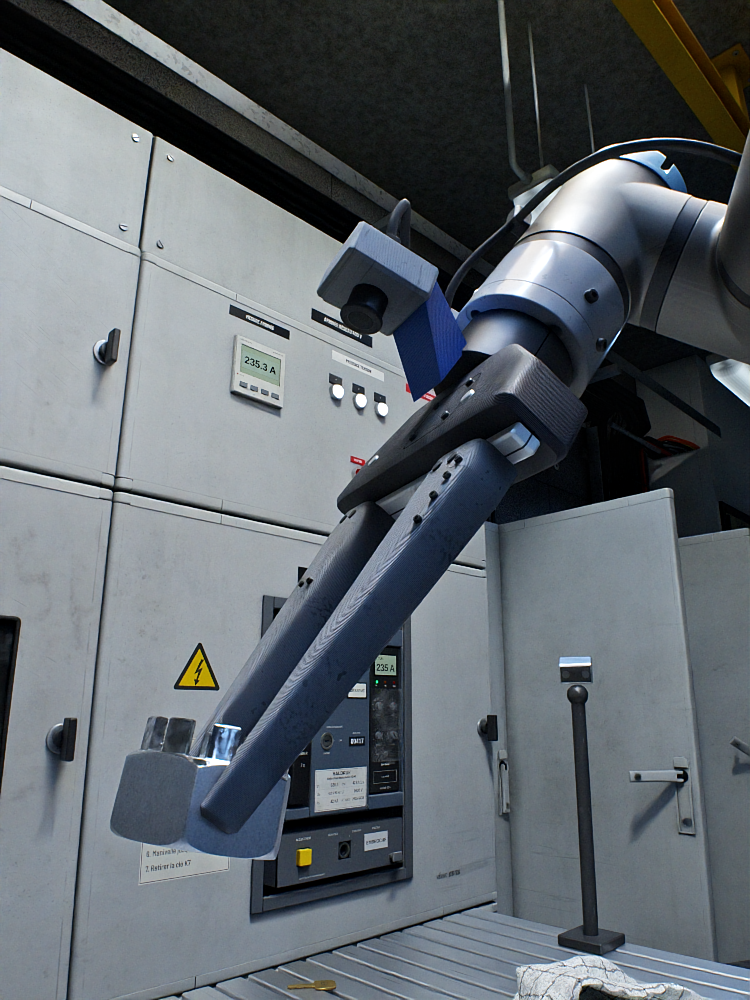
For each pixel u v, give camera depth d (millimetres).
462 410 233
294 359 1200
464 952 836
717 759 2201
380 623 201
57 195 959
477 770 1329
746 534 2281
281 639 257
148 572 938
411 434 269
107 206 1012
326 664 195
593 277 294
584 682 937
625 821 1772
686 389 3581
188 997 699
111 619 890
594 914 861
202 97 1994
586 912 863
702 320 313
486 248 340
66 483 882
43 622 830
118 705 875
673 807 1693
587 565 1995
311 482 1174
